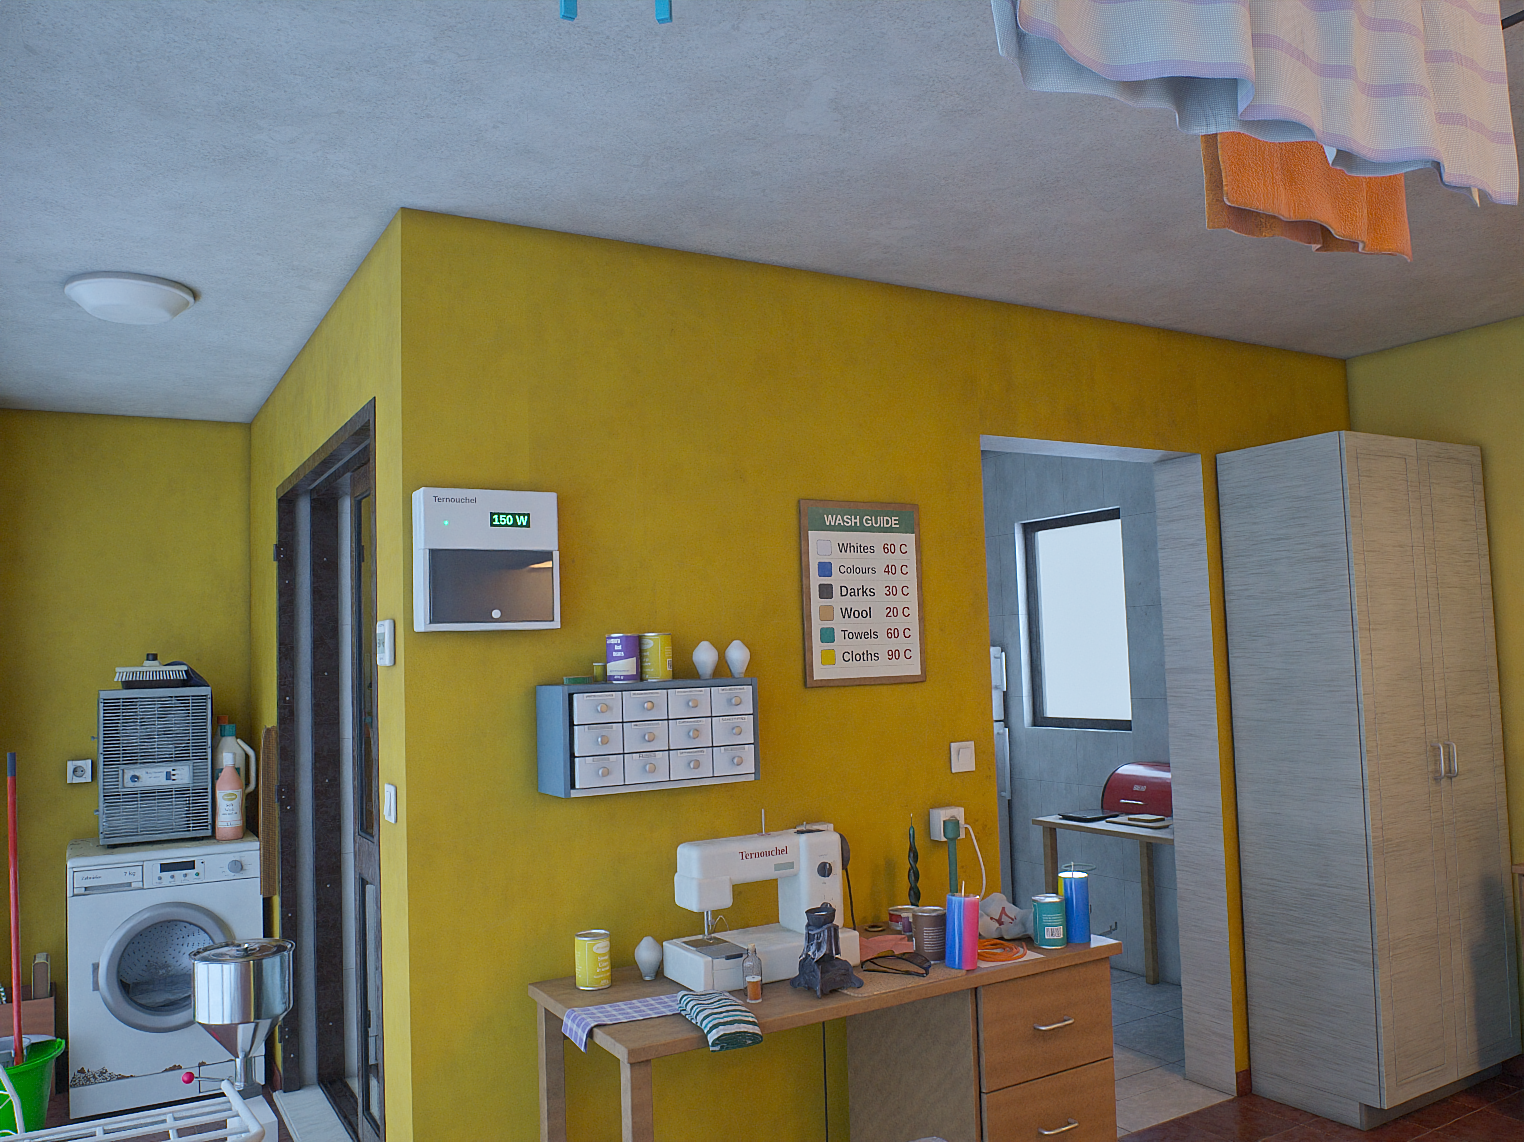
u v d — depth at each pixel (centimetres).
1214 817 377.5
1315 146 125.0
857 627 307.7
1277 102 76.9
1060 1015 260.9
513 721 260.7
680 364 289.2
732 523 292.9
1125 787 482.6
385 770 263.8
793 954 249.5
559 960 261.4
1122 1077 389.2
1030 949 266.4
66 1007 426.6
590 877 266.7
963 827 309.8
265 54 190.3
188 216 257.3
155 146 222.0
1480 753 369.9
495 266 267.2
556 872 262.7
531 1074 256.0
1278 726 364.4
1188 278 327.3
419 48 190.8
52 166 228.4
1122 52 71.3
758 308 302.0
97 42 183.9
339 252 284.1
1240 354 398.4
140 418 455.8
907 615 316.2
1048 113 222.4
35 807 427.2
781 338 304.7
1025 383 346.8
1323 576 351.6
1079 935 270.1
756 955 245.0
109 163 228.4
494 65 197.4
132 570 450.2
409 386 255.1
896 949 267.0
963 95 214.2
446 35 187.1
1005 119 224.5
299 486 378.8
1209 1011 377.8
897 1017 272.8
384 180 242.8
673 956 250.1
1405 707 350.9
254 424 465.1
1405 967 341.0
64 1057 424.1
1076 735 544.4
